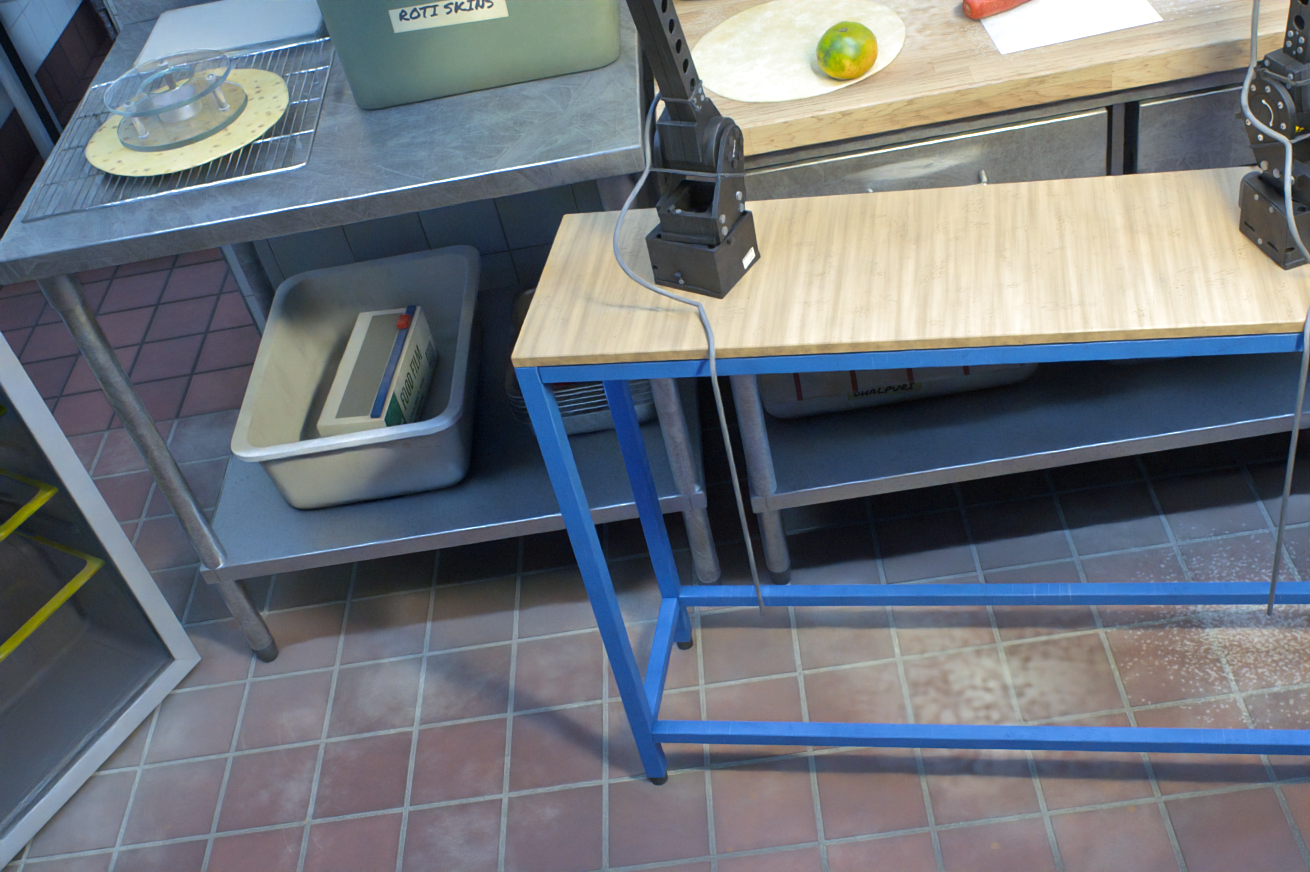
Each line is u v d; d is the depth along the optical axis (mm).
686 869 2093
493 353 2699
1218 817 2001
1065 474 2546
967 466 2294
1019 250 1631
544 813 2211
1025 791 2087
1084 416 2326
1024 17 1925
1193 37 1809
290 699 2483
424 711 2408
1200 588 2134
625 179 1929
